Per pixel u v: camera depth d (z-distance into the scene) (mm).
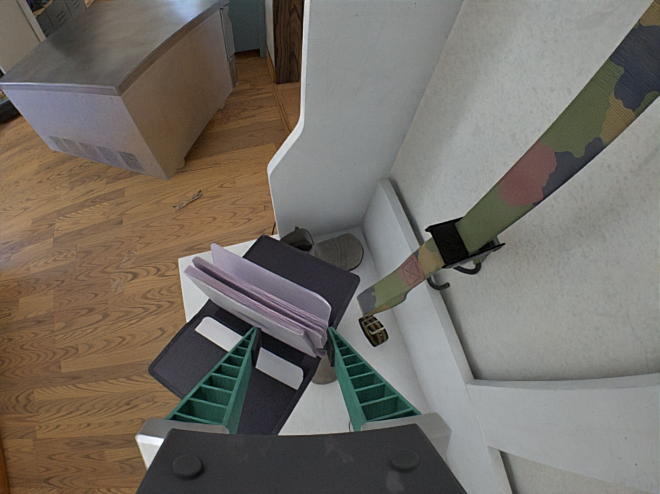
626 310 135
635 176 118
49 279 847
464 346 350
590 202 154
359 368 121
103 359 777
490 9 178
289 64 1388
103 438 647
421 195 377
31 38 1070
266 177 1201
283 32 1199
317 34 191
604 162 137
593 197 151
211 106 1180
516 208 145
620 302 140
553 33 138
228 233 1068
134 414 719
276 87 1469
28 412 591
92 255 933
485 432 279
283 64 1375
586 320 169
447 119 283
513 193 143
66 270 882
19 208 942
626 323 135
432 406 420
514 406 226
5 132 1125
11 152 1069
